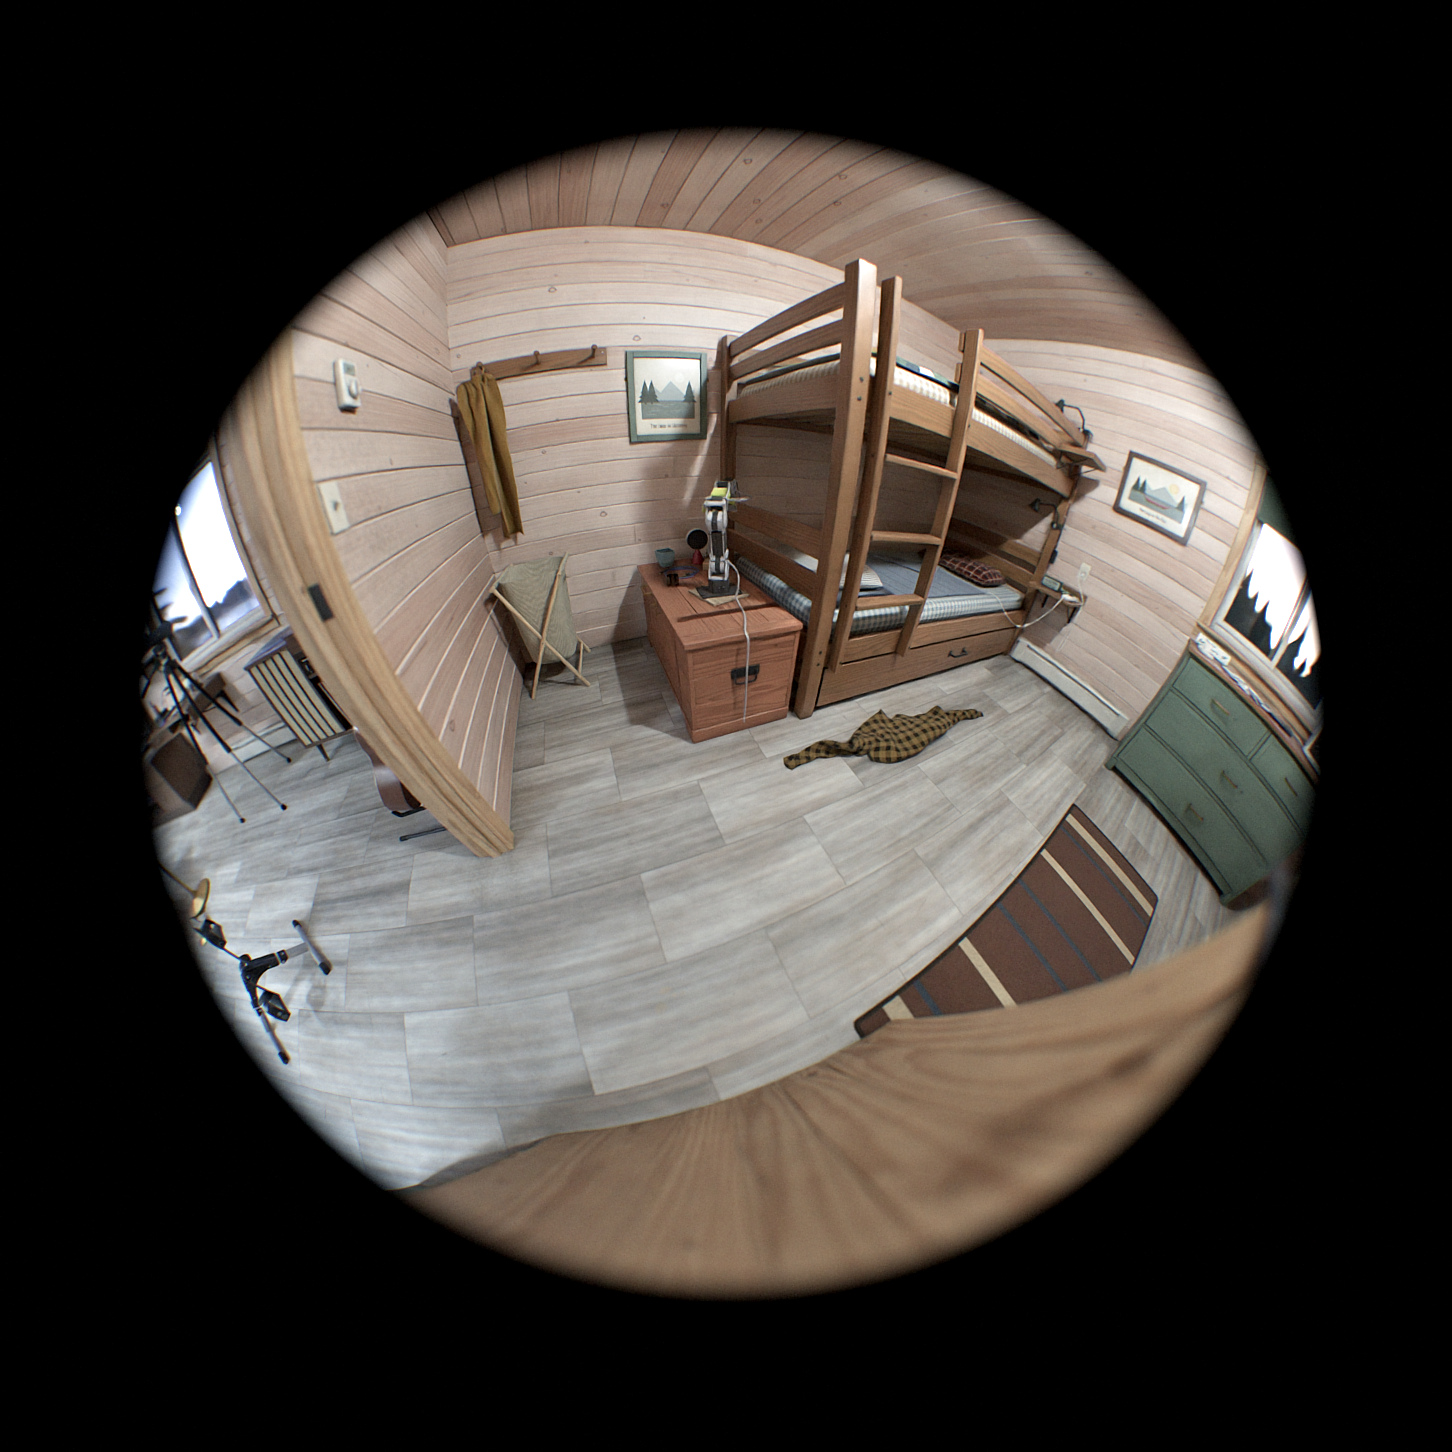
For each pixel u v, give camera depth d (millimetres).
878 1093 303
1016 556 1856
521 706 1621
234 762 1012
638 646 2064
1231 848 535
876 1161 149
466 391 822
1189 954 102
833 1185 134
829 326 643
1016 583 1975
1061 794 1210
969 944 799
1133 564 1130
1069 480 1227
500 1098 446
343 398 269
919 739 1405
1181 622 934
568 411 1162
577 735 1477
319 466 283
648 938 863
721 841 1119
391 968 626
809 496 1935
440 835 1033
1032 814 1146
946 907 907
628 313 921
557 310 796
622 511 1606
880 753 1390
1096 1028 141
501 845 994
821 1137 240
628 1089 538
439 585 881
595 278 738
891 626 1494
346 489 383
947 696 1756
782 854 1084
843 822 1175
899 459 832
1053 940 742
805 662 1406
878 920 899
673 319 1005
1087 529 1336
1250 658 556
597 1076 553
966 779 1309
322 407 230
